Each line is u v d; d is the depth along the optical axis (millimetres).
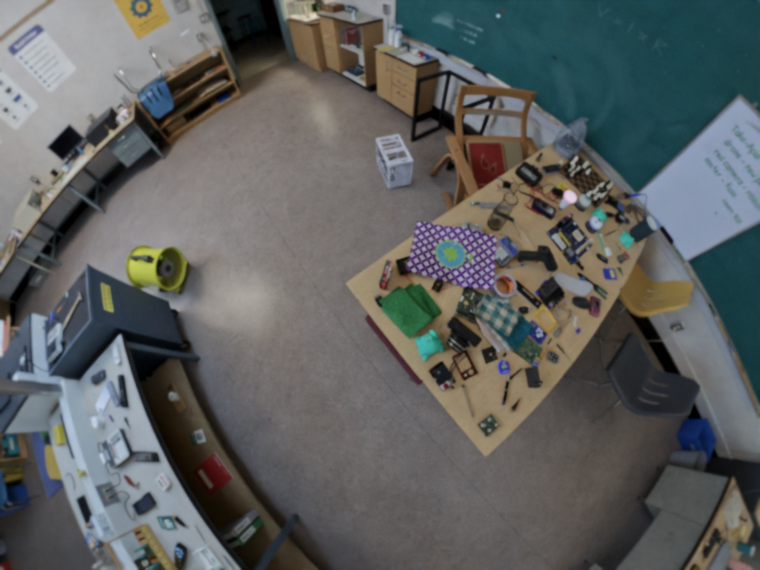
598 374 1568
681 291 1019
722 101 422
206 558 610
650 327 1540
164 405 1315
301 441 1489
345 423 1532
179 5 1374
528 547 1155
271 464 1428
